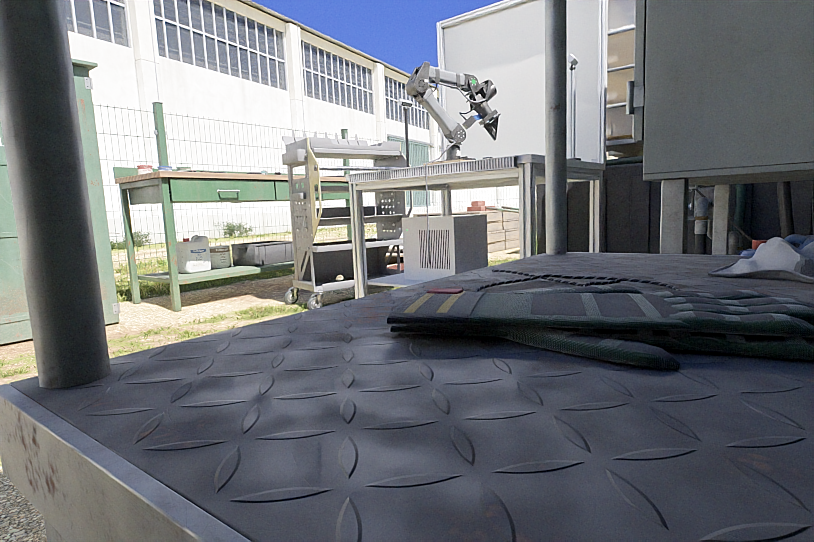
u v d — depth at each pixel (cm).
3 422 25.2
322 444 18.1
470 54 279.4
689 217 230.3
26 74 23.7
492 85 211.2
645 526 12.8
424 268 240.2
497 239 623.7
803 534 12.3
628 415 19.5
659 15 87.4
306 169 291.8
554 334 28.5
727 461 15.8
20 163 24.1
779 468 15.3
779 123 79.1
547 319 28.6
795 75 77.1
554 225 80.5
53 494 21.2
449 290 37.3
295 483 15.6
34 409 22.8
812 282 45.4
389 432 18.9
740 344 25.8
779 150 79.6
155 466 17.0
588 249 285.9
